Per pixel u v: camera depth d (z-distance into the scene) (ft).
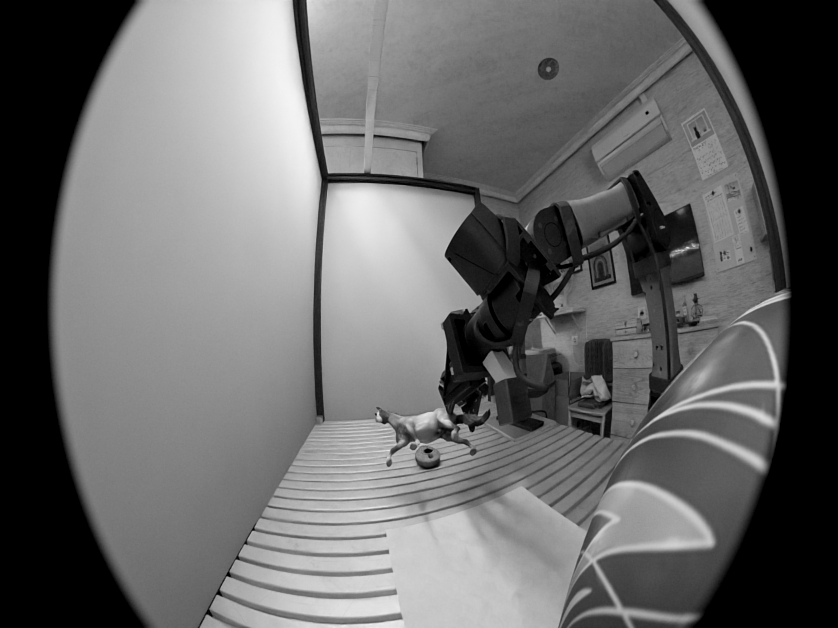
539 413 5.209
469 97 4.914
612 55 2.464
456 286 3.614
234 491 0.705
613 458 1.116
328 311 3.073
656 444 0.164
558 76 3.733
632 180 0.729
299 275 2.254
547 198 7.680
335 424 2.752
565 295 6.458
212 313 0.739
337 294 3.131
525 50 3.362
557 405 5.990
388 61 3.895
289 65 1.196
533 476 1.318
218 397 0.737
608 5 1.434
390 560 0.790
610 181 4.739
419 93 4.827
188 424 0.490
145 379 0.296
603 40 2.263
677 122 1.944
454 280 3.617
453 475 1.550
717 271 1.615
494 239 0.760
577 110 4.512
